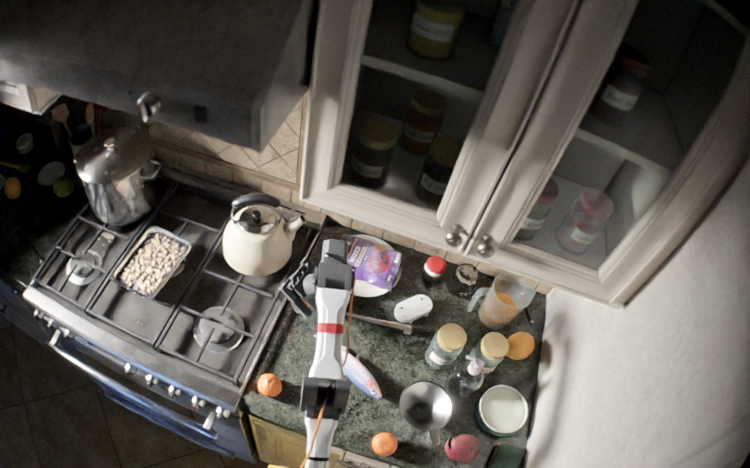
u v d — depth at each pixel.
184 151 1.473
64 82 0.664
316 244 1.463
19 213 1.338
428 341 1.315
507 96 0.660
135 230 1.343
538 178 0.747
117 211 1.288
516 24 0.574
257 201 1.202
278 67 0.600
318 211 1.505
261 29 0.593
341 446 1.108
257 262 1.273
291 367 1.206
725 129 0.548
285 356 1.223
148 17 0.608
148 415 1.678
